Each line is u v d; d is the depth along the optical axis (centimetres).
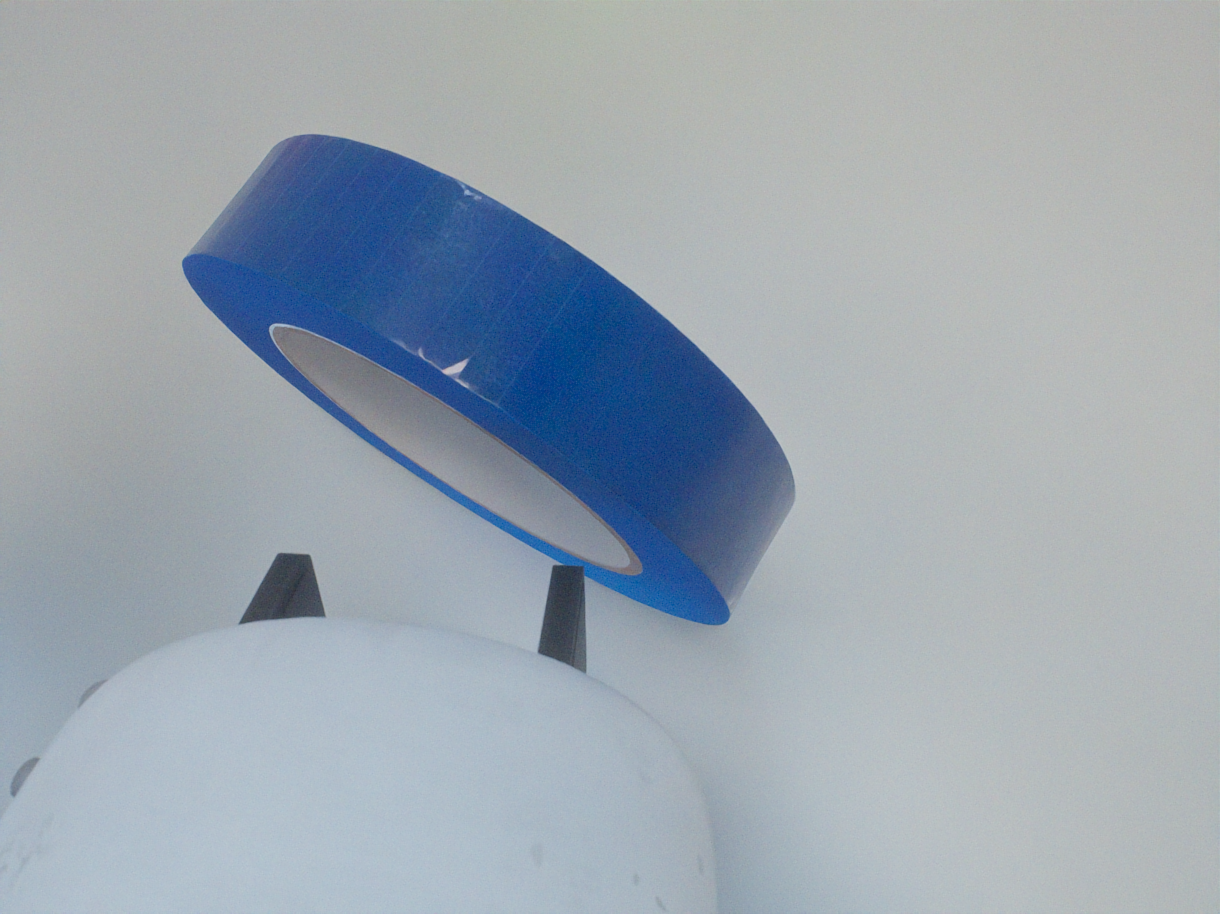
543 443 11.7
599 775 8.0
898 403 22.7
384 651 8.4
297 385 20.2
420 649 8.5
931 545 21.5
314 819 6.8
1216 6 25.9
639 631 21.5
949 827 19.4
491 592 22.2
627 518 13.0
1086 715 19.8
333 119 27.6
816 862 19.4
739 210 25.0
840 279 24.0
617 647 21.5
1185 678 19.8
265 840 6.6
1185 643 20.0
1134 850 18.7
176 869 6.3
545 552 21.9
